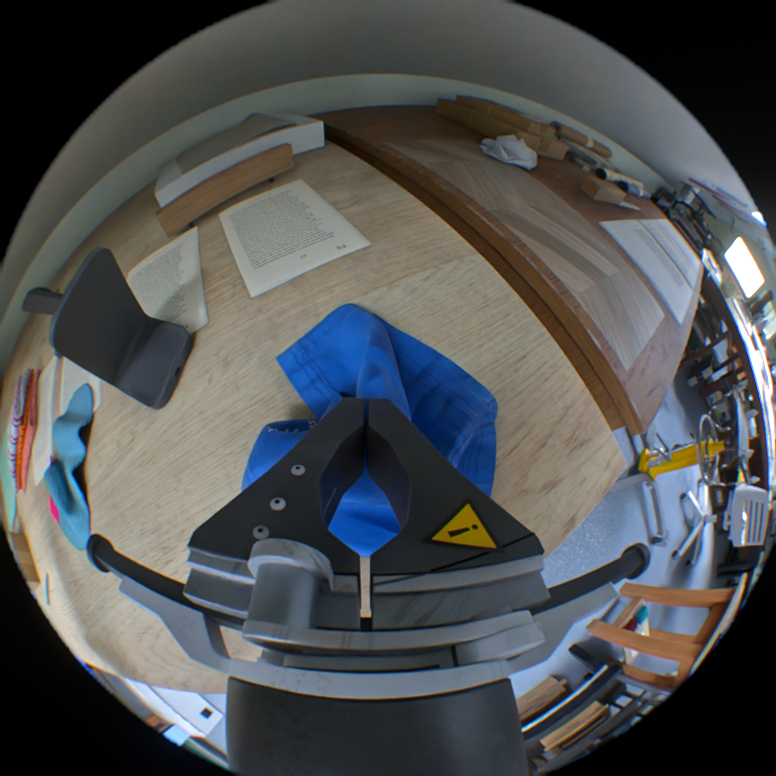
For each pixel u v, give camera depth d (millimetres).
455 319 205
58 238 178
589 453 176
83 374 164
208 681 87
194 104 200
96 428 150
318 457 82
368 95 435
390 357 148
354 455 101
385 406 113
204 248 223
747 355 514
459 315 206
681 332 248
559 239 263
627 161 991
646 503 999
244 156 256
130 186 290
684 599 354
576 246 264
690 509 971
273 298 202
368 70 333
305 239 225
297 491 69
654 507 928
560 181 351
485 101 369
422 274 218
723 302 622
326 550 54
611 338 216
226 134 267
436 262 225
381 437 96
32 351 160
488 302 214
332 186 264
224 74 149
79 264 231
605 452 177
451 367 190
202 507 146
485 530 60
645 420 190
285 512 62
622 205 382
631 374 205
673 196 1362
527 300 280
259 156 218
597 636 729
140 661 69
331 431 95
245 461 160
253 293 199
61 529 98
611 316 227
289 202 248
